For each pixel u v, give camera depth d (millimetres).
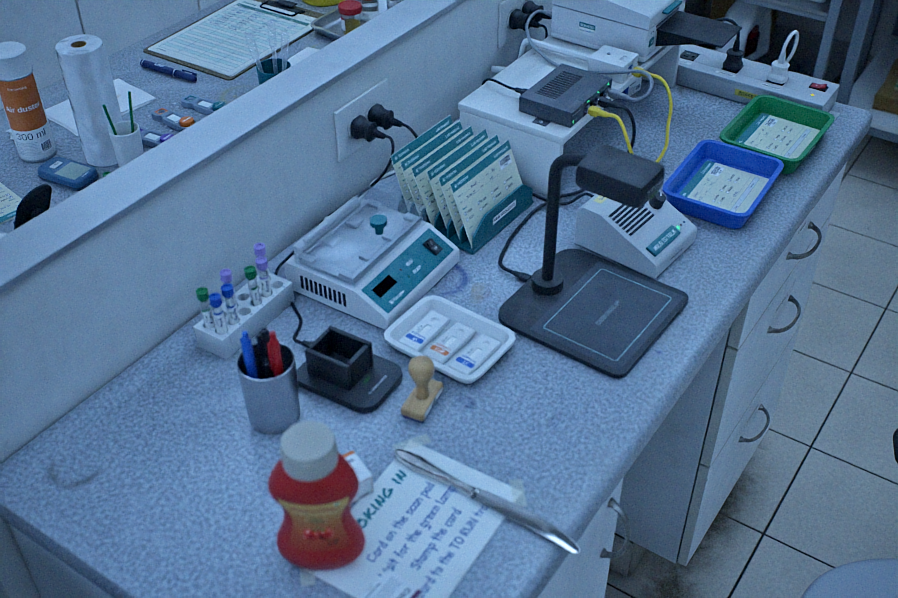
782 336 1968
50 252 1135
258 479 1168
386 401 1262
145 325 1314
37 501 1145
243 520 1124
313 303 1406
